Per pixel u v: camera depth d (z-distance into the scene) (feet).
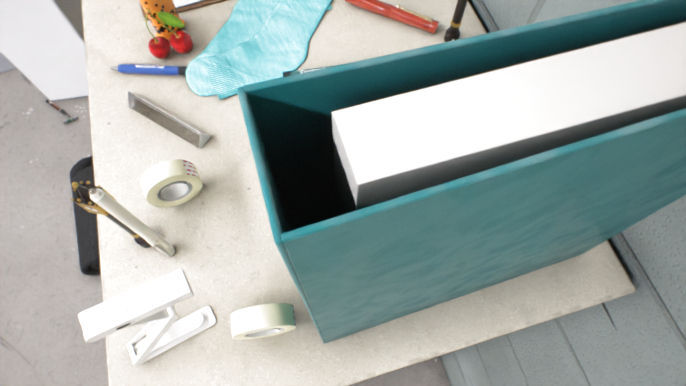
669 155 0.589
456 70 0.543
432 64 0.520
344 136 0.477
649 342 1.411
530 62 0.518
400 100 0.497
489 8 1.790
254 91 0.480
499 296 1.334
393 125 0.483
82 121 5.555
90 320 0.931
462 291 1.230
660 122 0.455
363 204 0.507
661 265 1.276
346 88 0.518
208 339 1.288
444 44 0.501
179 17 1.759
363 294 0.774
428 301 1.180
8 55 4.930
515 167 0.434
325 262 0.511
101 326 0.928
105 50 1.753
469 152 0.468
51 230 4.944
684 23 0.541
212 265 1.381
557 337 1.975
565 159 0.457
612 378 1.656
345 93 0.526
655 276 1.310
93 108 1.636
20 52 4.920
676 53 0.522
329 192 0.772
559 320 1.918
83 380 4.289
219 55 1.697
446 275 0.885
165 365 1.259
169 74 1.681
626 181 0.646
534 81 0.506
